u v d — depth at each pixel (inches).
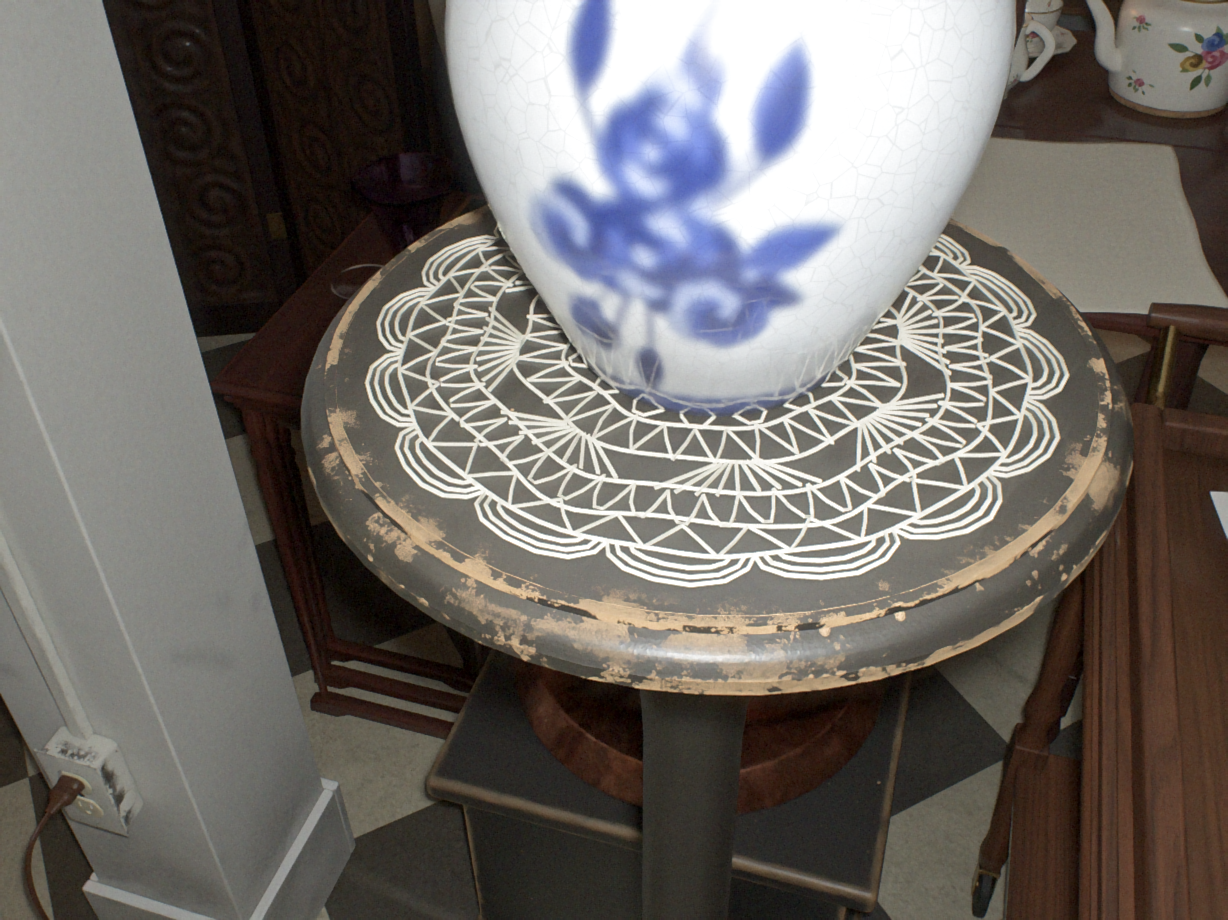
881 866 43.35
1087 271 48.58
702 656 13.20
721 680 13.23
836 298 13.81
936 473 15.15
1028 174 55.03
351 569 77.32
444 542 14.34
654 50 11.64
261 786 51.95
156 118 80.24
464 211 63.24
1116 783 29.47
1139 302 46.76
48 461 35.86
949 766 65.05
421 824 62.84
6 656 44.06
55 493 36.76
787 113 11.78
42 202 33.31
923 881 59.86
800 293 13.50
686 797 23.02
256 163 82.72
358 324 17.96
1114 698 31.45
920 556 14.02
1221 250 49.69
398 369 17.01
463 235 19.95
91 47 34.05
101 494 38.06
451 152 81.63
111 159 35.70
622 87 11.89
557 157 12.67
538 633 13.56
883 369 16.87
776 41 11.49
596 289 13.96
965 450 15.43
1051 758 51.27
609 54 11.81
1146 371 50.33
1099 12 58.21
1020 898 46.35
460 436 15.88
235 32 76.98
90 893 54.21
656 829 24.22
